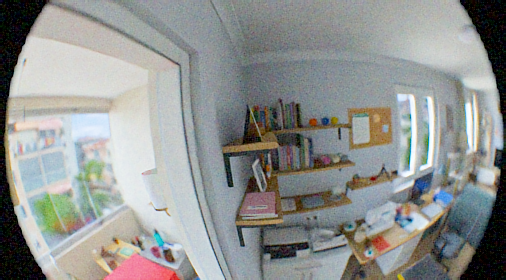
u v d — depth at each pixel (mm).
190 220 391
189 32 326
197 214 386
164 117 362
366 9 517
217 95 559
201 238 397
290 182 1448
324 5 582
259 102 1389
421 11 261
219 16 594
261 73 1355
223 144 582
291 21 783
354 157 1359
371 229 1074
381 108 1257
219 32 621
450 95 1009
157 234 1554
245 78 1374
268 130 1188
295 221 1494
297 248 1114
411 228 815
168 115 360
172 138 366
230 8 607
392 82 1209
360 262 810
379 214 1051
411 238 730
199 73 400
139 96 1500
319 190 1431
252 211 617
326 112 1341
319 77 1308
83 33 82
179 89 350
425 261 397
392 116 1259
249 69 1361
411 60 1017
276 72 1342
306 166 1184
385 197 1365
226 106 678
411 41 653
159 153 441
